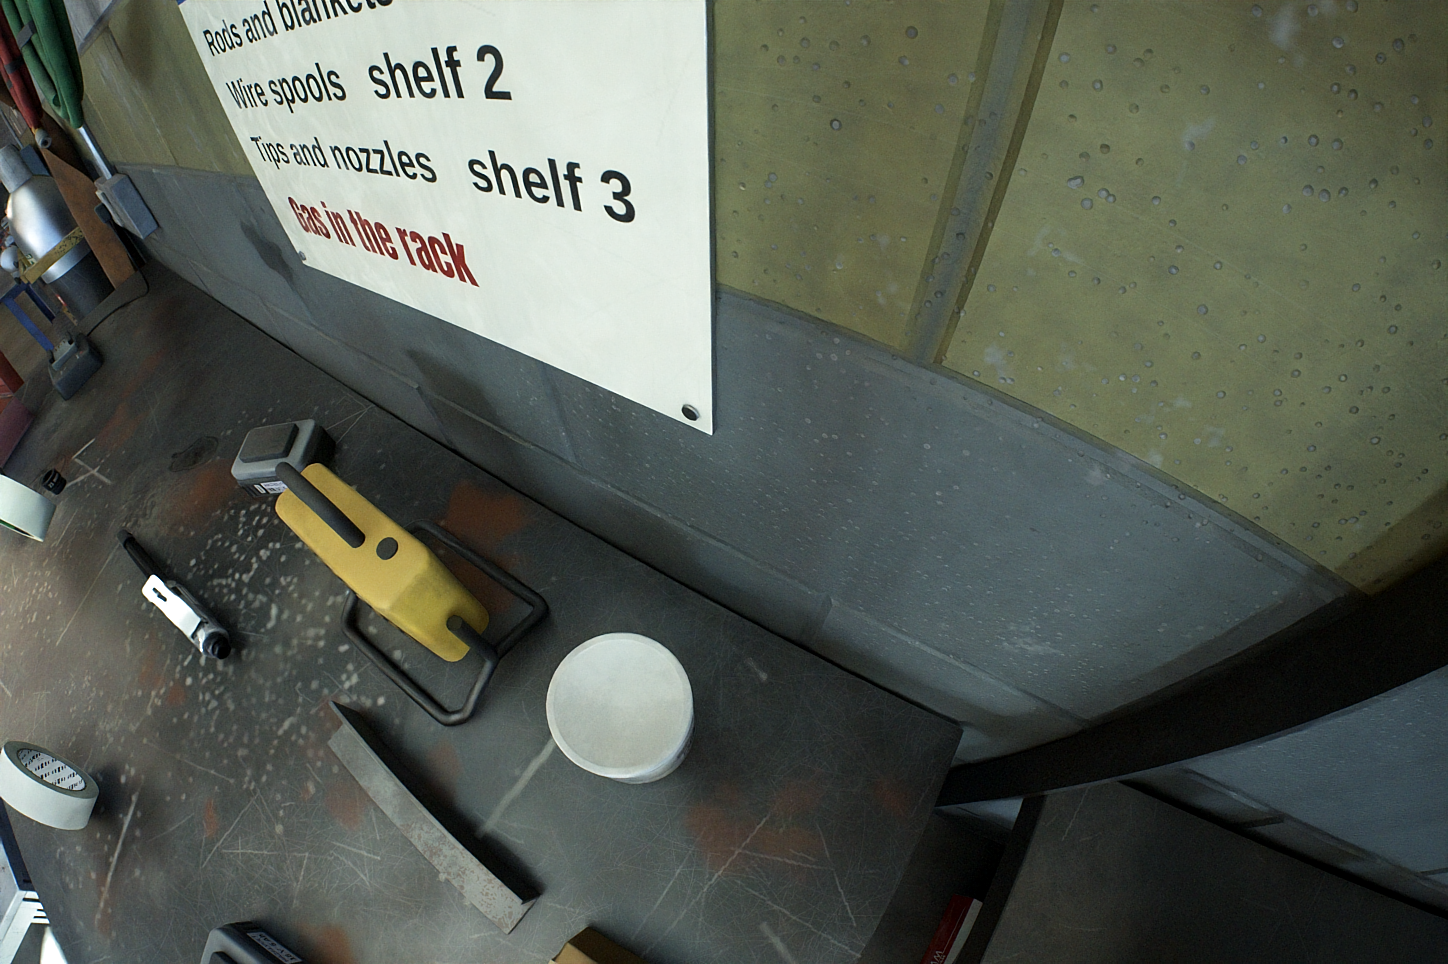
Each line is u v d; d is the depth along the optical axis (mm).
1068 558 204
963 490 212
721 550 383
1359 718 149
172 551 486
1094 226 112
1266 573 145
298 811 350
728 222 176
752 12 115
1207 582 166
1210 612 174
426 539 493
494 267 257
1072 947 247
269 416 595
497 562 480
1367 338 80
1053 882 274
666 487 353
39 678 384
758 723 401
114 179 576
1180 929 238
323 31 175
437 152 209
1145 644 211
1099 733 276
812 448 246
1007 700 326
